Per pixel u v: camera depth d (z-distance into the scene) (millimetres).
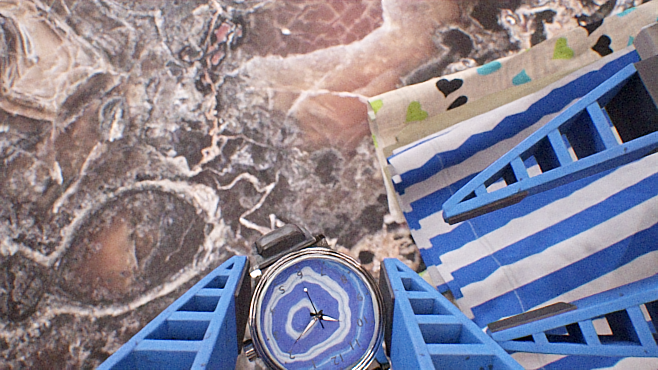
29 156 402
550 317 130
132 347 102
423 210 337
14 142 407
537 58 364
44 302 367
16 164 401
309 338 135
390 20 409
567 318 128
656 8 369
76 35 432
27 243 381
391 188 357
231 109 398
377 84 393
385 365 134
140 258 370
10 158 403
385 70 396
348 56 403
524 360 299
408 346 109
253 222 370
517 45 393
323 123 388
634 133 145
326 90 396
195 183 383
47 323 362
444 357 102
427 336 115
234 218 373
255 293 137
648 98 129
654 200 300
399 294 127
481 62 391
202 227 373
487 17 402
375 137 373
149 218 378
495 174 141
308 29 413
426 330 115
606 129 131
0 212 391
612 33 369
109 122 405
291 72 403
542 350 129
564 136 338
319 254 141
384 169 359
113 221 380
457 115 361
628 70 131
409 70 394
